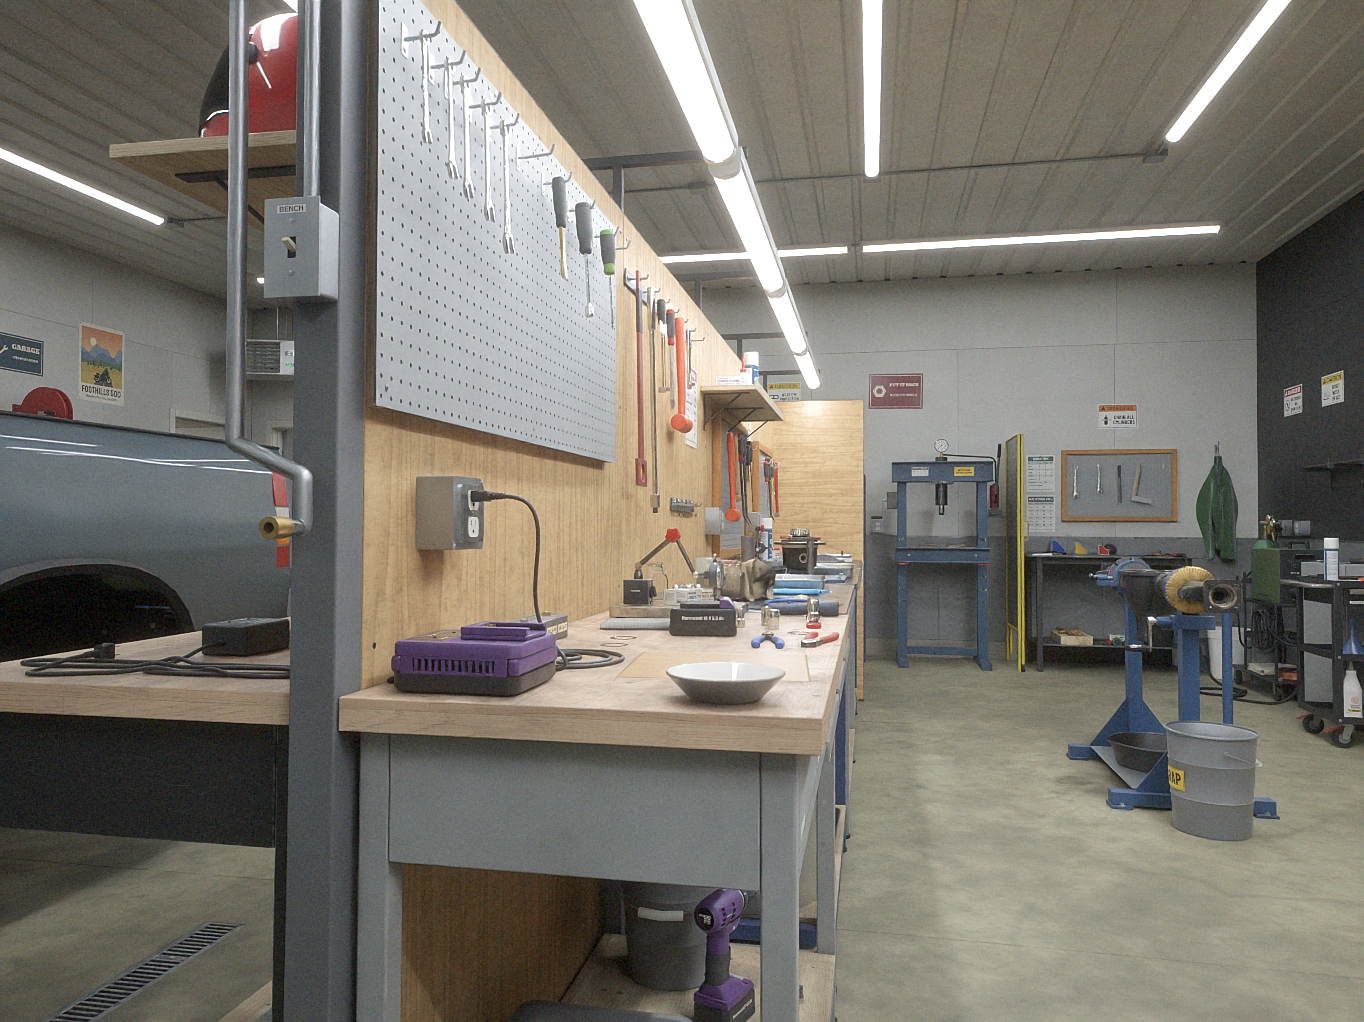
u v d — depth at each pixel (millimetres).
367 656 1199
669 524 2988
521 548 1725
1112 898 2855
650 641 1675
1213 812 3393
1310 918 2726
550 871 1104
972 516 7988
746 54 4301
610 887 2217
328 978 1119
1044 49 4220
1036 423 7903
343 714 1128
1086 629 7789
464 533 1335
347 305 1154
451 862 1128
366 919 1149
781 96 4680
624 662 1419
